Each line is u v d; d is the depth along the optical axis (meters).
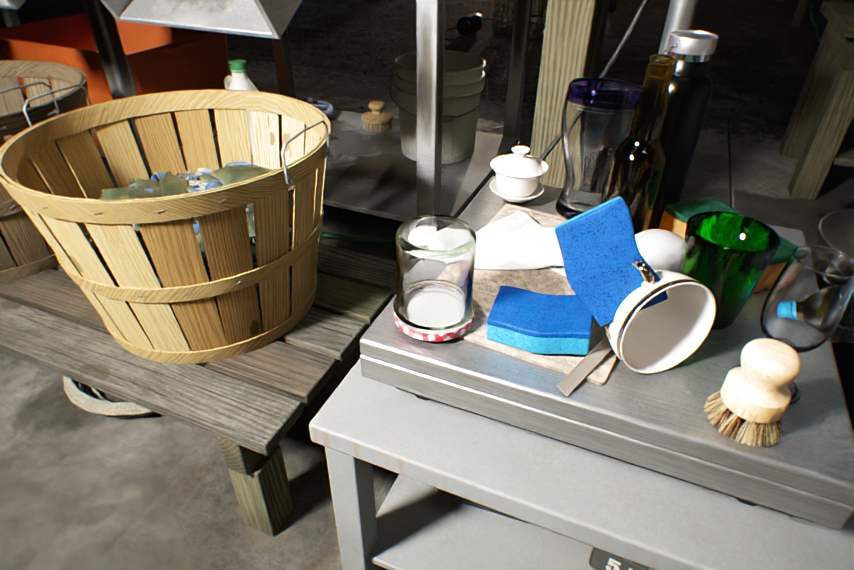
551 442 0.596
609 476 0.562
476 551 0.774
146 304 0.773
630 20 4.756
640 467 0.571
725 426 0.473
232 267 0.766
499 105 2.829
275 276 0.833
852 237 1.012
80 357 0.873
